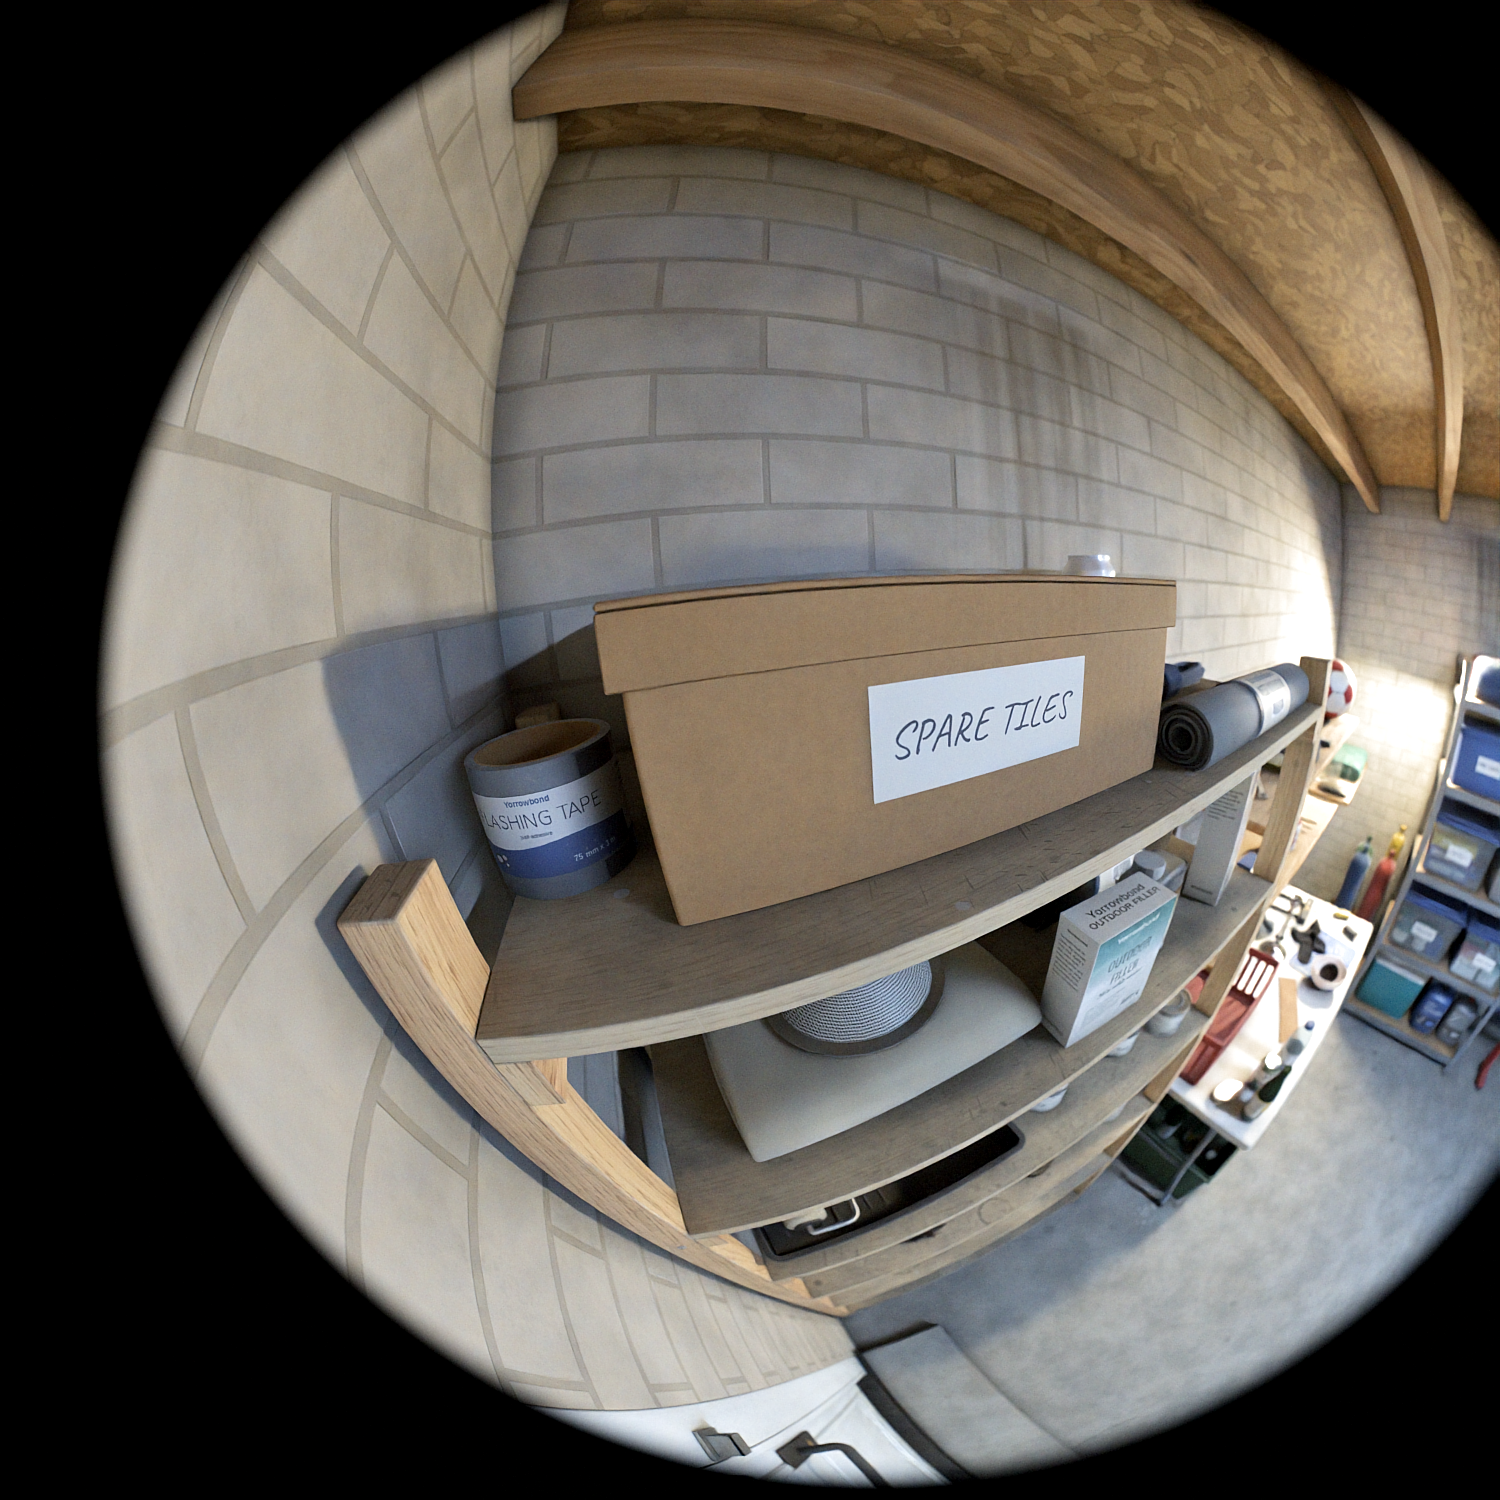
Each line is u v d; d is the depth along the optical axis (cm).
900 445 47.8
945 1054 31.9
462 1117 10.4
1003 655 23.1
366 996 8.5
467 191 8.9
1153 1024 61.0
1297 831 104.8
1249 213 25.9
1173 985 40.1
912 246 41.1
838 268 38.8
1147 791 29.2
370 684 14.2
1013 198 39.5
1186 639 81.6
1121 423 62.1
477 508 28.4
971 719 23.0
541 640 36.8
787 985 15.9
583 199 23.6
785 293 37.6
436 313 13.8
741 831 19.1
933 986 37.6
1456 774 86.9
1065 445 57.9
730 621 16.7
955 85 16.5
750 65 10.4
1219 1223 61.5
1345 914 112.1
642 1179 18.1
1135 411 63.1
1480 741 75.4
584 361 31.5
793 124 25.0
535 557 34.8
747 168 29.6
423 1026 9.4
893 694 20.7
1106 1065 57.4
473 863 22.7
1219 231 33.2
